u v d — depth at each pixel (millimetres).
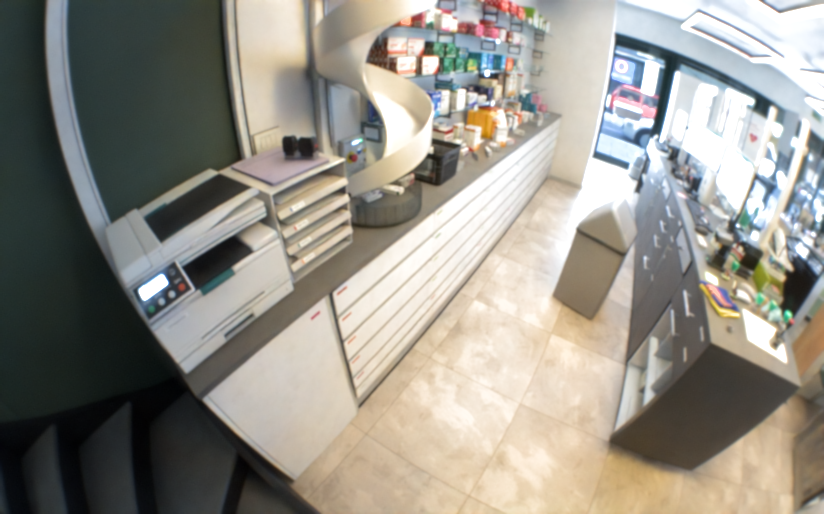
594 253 1843
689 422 927
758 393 651
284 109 1067
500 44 2398
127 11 412
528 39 2944
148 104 638
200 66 729
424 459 1345
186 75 704
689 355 885
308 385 1056
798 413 972
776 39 1100
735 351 701
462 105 1784
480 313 2129
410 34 1449
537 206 3393
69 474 427
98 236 629
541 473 1253
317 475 1240
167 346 586
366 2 692
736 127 1456
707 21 2104
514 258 2624
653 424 1059
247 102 921
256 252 762
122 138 607
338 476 1248
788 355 615
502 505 1139
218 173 850
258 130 1012
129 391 882
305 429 1135
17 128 276
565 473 1236
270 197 774
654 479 1096
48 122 382
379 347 1449
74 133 451
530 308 2167
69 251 582
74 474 457
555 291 2209
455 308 2164
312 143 877
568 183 3925
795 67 1251
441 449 1388
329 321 1039
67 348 604
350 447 1377
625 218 1722
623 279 2427
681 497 952
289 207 835
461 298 2241
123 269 479
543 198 3566
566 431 1427
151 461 820
